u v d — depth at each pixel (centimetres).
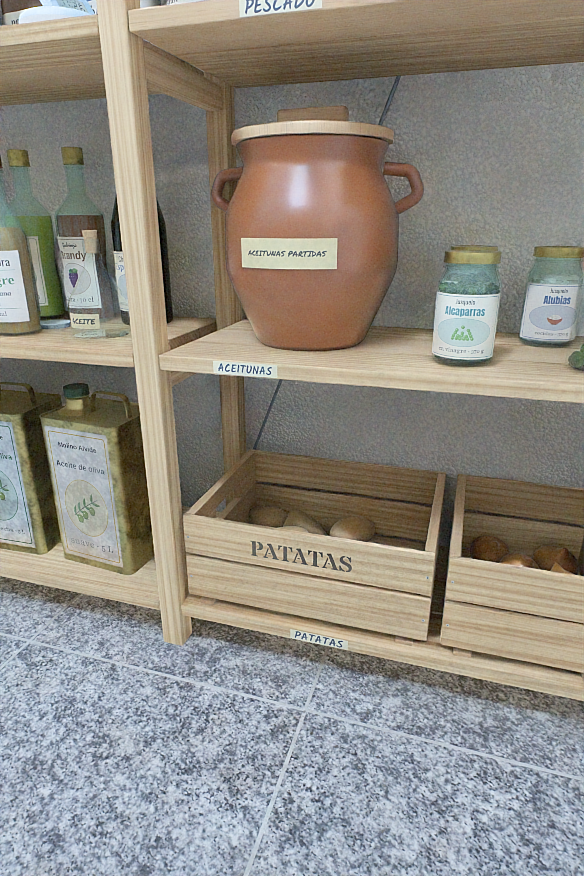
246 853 60.4
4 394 102.4
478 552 91.3
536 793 66.6
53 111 98.4
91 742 73.3
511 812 64.4
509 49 67.1
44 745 72.9
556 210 80.9
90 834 62.3
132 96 62.4
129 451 89.0
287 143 64.1
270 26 58.8
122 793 66.8
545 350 74.6
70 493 92.8
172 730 75.0
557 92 76.2
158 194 97.8
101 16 60.4
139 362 73.9
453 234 86.0
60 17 64.7
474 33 61.3
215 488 90.7
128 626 94.3
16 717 77.1
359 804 65.4
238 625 84.8
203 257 99.3
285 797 66.2
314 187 64.7
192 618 96.1
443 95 80.2
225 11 56.8
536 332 75.1
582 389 59.0
